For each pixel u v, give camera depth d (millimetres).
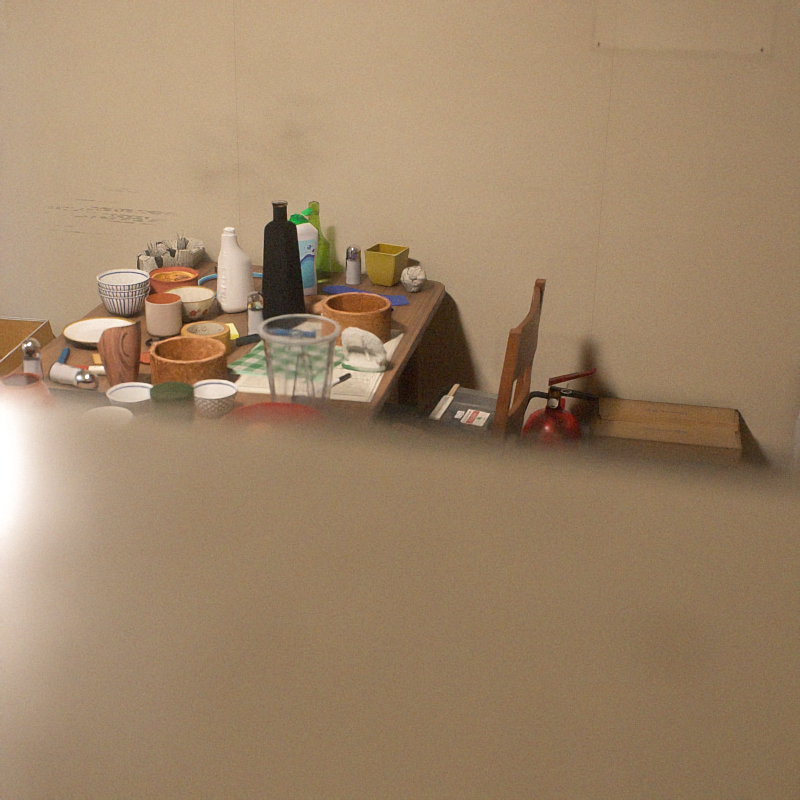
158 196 3517
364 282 3389
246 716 231
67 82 3450
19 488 309
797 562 284
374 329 2946
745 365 3365
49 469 318
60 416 346
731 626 261
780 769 221
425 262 3435
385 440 347
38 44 3428
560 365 3465
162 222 3542
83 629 255
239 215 3491
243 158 3430
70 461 322
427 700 236
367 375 2805
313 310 3146
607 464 336
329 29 3262
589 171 3262
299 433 350
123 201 3543
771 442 3427
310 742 225
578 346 3436
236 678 241
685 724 232
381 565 280
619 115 3198
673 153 3206
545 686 241
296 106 3351
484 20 3179
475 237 3383
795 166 3159
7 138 3543
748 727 231
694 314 3342
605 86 3179
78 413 348
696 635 257
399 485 314
